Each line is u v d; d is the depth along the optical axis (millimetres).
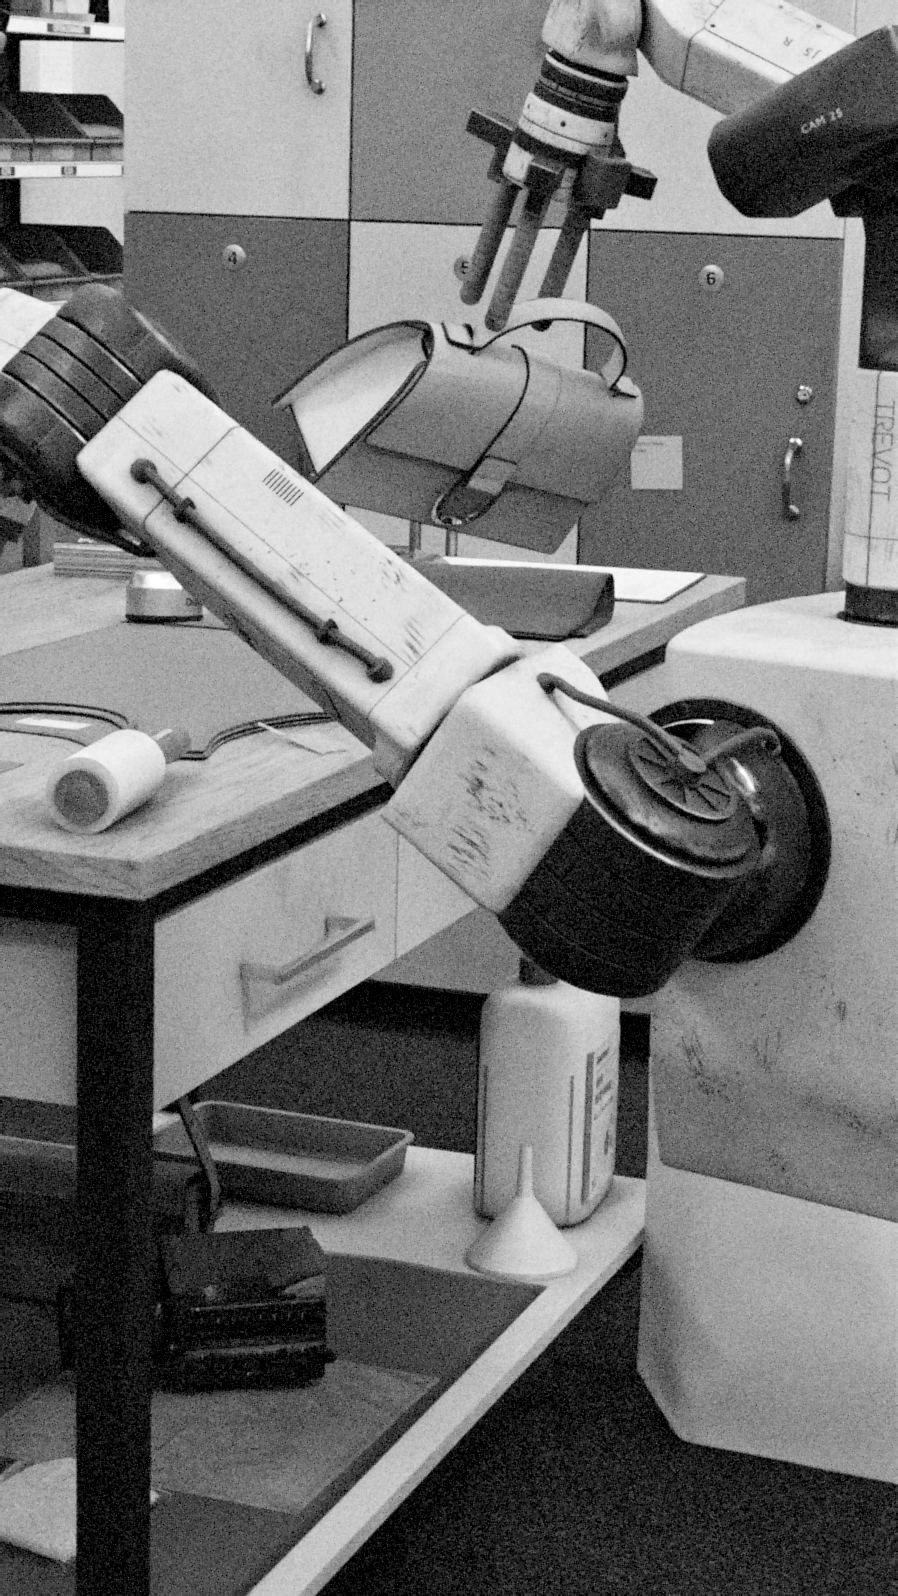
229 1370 2914
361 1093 4584
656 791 1502
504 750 1509
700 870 1499
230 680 2716
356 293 4674
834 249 4414
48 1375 2966
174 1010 2201
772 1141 1660
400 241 4635
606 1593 3044
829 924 1594
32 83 9553
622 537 4601
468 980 4820
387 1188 3513
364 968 2540
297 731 2523
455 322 4629
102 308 1627
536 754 1504
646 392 4548
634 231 4531
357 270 4667
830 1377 3308
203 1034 2252
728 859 1513
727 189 1667
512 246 2275
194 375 1629
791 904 1594
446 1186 3525
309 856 2407
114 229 10158
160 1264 2980
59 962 2188
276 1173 3425
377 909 2554
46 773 2337
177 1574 2568
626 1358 3626
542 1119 3371
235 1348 2911
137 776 2173
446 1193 3502
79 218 9924
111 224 10135
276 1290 2907
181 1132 3596
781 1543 3162
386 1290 3201
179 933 2196
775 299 4457
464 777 1524
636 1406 3490
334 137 4640
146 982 2149
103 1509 2209
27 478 1648
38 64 9577
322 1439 2835
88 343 1620
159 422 1608
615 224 4517
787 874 1573
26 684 2674
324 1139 3603
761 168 1649
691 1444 3394
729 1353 3349
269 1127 3628
